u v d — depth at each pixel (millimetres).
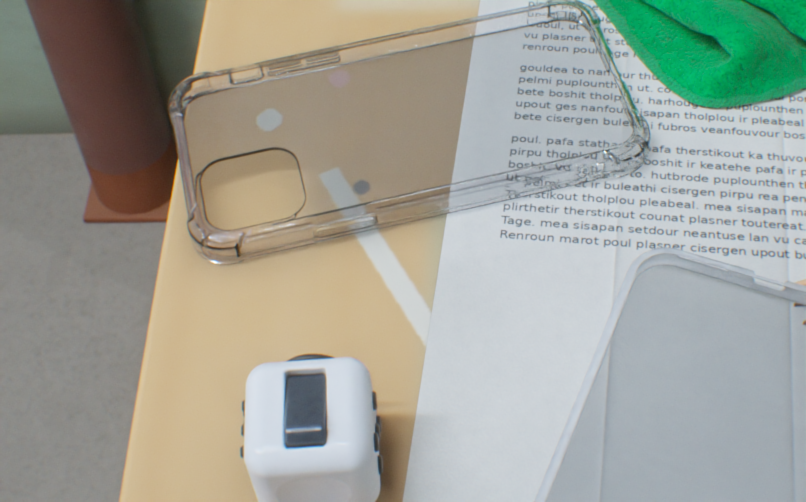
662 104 460
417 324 409
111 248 1356
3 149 1444
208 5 499
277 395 355
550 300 412
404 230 431
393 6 495
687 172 442
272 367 361
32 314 1309
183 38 1343
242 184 445
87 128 1276
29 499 1185
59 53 1200
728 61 450
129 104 1263
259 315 413
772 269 416
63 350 1282
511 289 415
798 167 441
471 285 417
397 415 390
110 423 1231
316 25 490
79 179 1414
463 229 430
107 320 1302
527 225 430
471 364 399
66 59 1204
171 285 421
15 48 1355
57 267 1344
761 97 457
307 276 421
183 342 408
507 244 426
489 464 379
